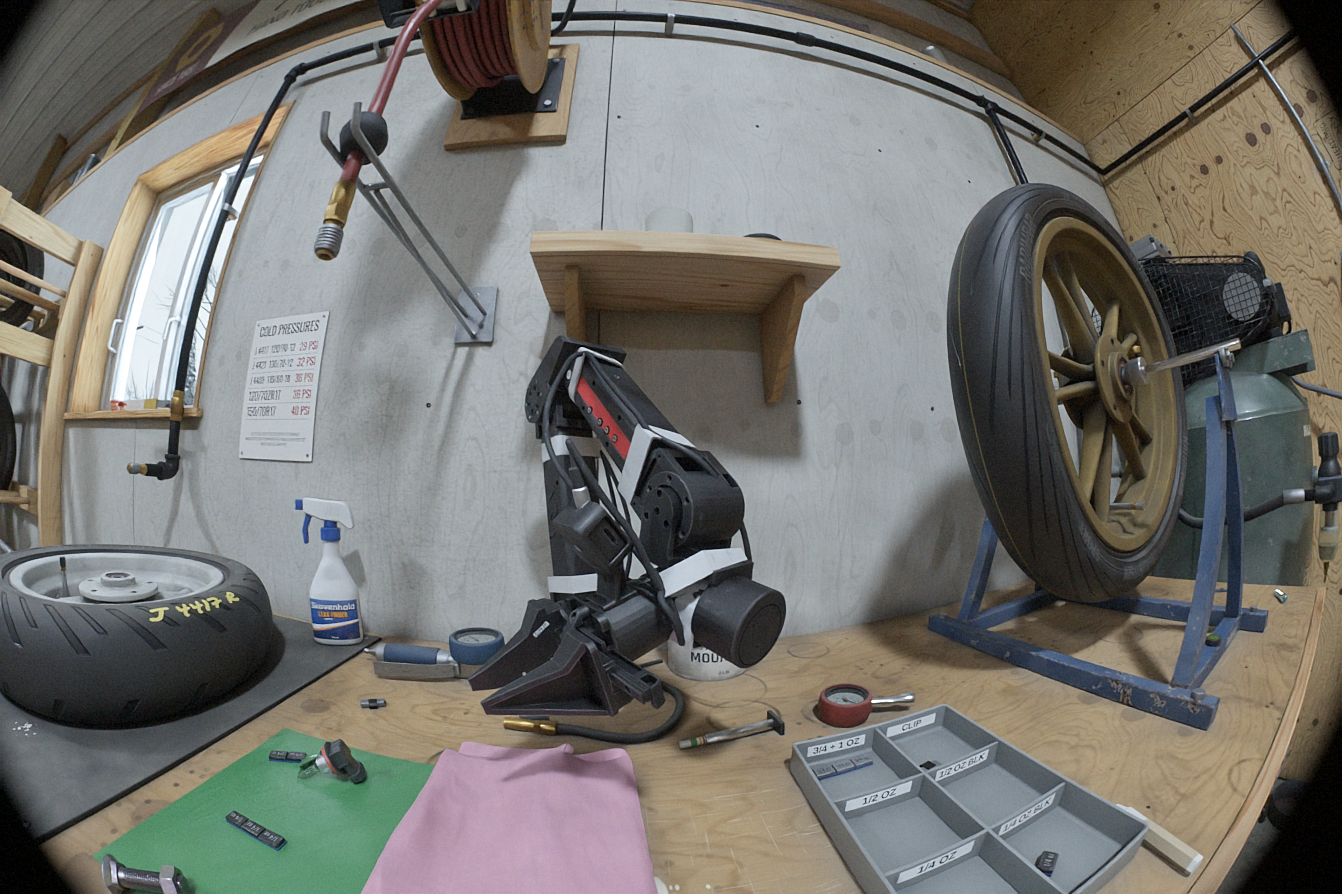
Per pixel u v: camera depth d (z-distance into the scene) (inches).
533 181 28.33
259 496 23.18
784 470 26.87
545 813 8.52
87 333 22.08
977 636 17.91
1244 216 15.12
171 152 26.00
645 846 7.80
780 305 24.07
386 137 11.35
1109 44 25.65
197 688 8.34
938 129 33.89
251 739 8.65
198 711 8.29
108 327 25.68
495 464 25.34
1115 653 11.61
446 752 11.14
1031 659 13.78
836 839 7.41
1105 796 4.73
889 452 27.73
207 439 23.11
